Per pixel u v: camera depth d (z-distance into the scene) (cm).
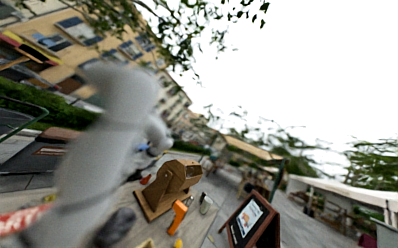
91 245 31.2
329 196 585.1
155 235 41.8
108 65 13.4
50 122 206.8
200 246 101.3
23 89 170.9
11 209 31.4
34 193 38.0
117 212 36.4
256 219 105.7
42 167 101.4
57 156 105.9
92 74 13.3
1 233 26.0
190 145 724.4
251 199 136.0
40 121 192.3
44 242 14.9
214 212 74.2
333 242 255.9
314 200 719.3
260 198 125.3
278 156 290.1
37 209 33.5
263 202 117.0
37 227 16.8
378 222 81.4
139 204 52.7
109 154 16.1
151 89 16.8
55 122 211.3
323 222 414.4
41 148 95.8
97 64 13.8
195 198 81.6
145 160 36.7
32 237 17.7
